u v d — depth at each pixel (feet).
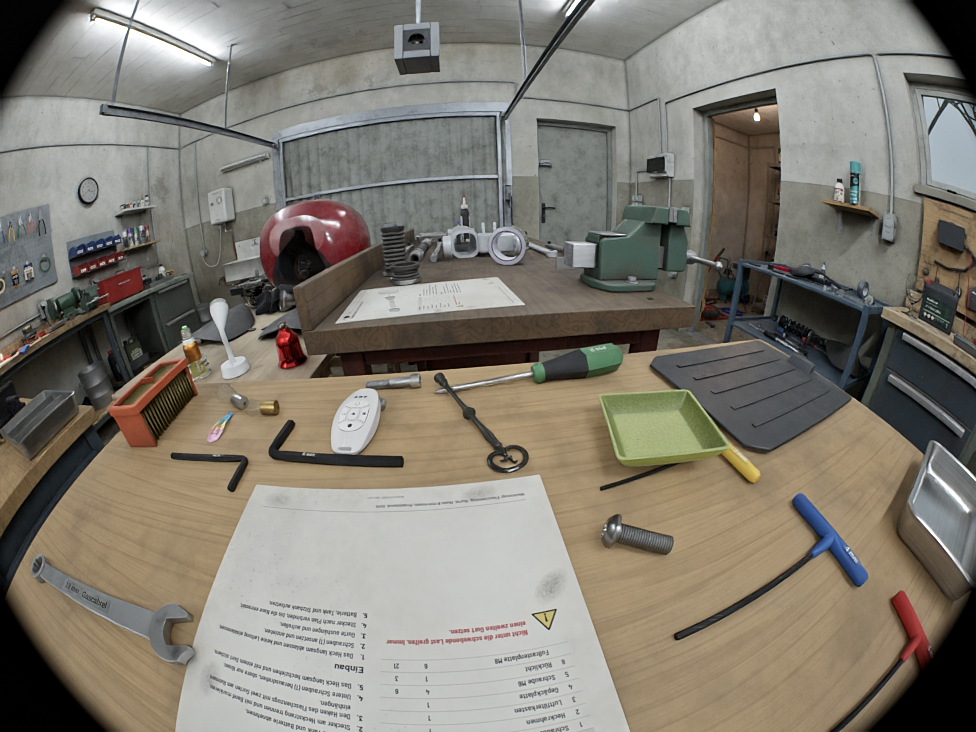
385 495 0.630
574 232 11.150
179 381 0.883
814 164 3.208
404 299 1.838
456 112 8.530
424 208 9.828
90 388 3.598
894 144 1.356
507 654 0.324
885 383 1.831
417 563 0.480
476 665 0.308
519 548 0.509
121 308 4.688
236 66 5.478
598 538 0.516
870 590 0.170
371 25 5.739
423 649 0.330
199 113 6.815
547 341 1.715
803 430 0.641
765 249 10.026
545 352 7.747
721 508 0.518
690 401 0.786
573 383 1.050
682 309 1.603
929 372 1.140
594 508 0.585
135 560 0.308
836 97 2.071
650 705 0.207
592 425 0.840
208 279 9.540
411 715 0.224
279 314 3.000
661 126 7.515
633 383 1.026
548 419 0.878
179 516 0.470
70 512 0.289
